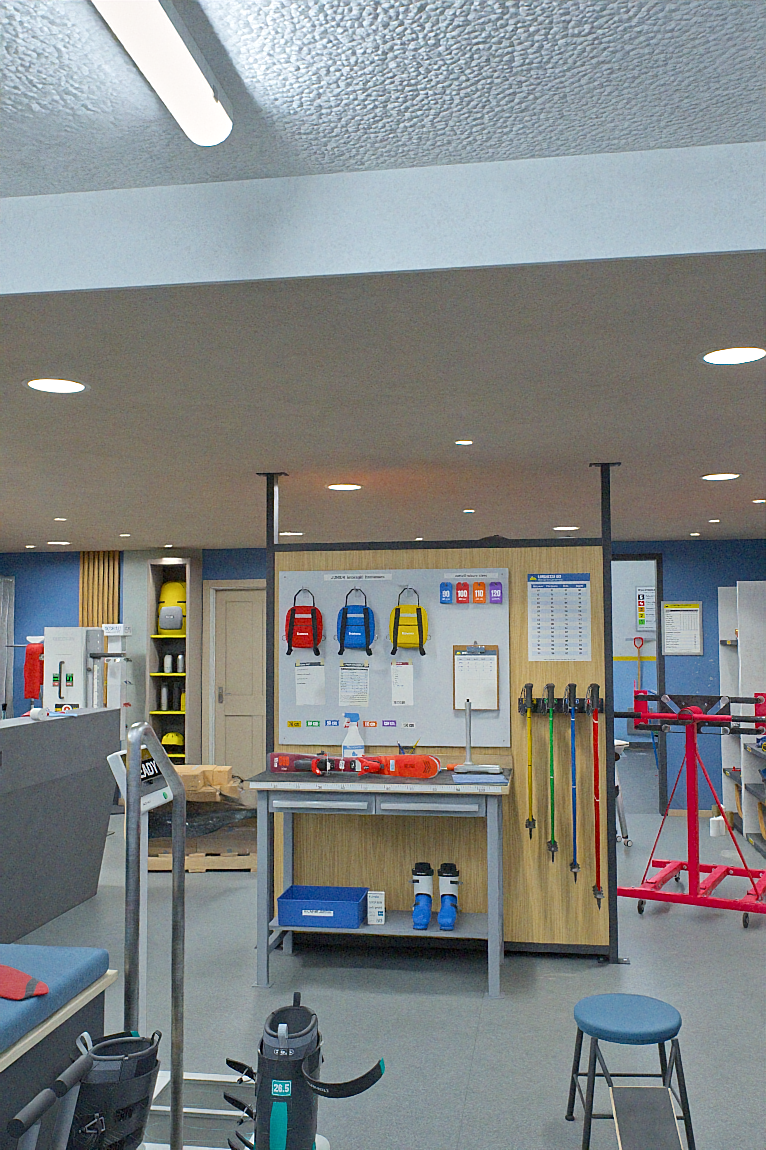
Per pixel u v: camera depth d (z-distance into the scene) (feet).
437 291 8.105
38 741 16.848
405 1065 11.922
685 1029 12.980
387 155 7.484
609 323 8.950
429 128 7.090
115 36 5.993
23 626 31.765
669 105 6.798
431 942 16.044
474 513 22.515
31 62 6.259
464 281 7.881
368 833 16.334
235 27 5.910
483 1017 13.421
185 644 30.838
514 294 8.184
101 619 31.233
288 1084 6.188
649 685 45.671
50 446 14.516
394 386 11.151
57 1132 5.393
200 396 11.571
